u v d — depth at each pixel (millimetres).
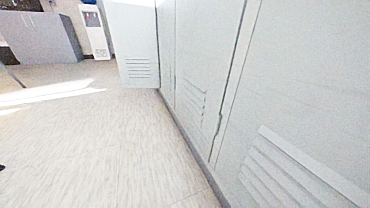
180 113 513
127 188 396
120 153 514
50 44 2070
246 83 183
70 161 481
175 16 407
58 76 1516
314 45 109
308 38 112
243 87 189
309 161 125
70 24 2283
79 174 436
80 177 426
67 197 373
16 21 1824
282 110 142
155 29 664
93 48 2362
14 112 793
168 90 647
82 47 2581
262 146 172
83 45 2571
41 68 1899
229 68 212
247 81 181
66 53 2199
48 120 717
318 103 113
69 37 2160
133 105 875
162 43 611
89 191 388
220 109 255
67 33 2112
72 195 378
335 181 109
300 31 117
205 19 252
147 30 667
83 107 850
